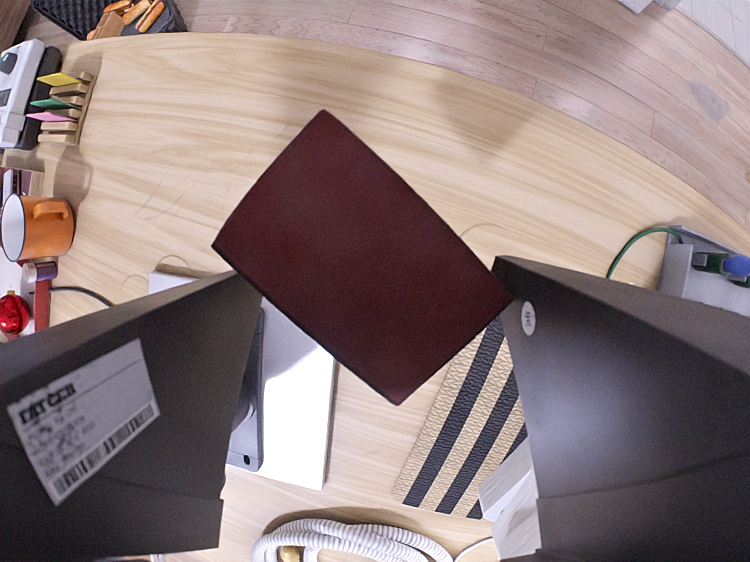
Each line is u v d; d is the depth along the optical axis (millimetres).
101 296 306
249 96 263
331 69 254
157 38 260
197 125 270
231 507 329
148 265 294
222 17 942
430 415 282
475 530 303
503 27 872
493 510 250
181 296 63
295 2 917
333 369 277
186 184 279
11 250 239
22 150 297
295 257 81
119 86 271
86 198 293
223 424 74
